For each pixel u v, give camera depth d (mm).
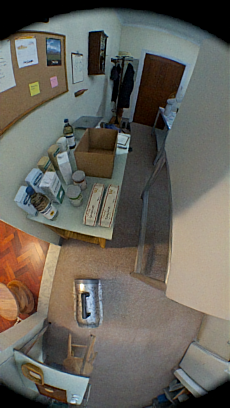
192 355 487
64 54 224
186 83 1164
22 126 376
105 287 1146
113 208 636
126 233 1415
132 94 1860
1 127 255
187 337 800
